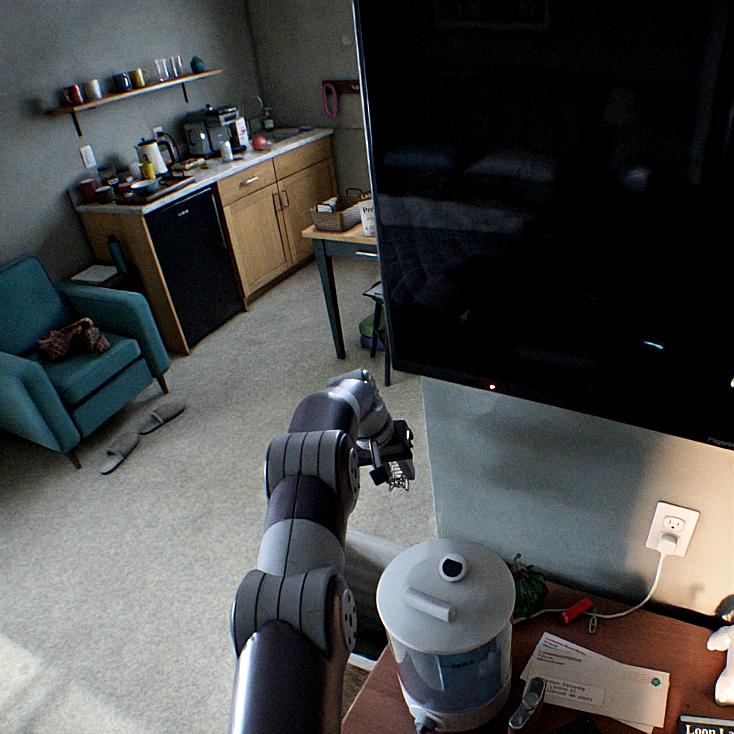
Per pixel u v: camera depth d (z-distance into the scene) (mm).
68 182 2638
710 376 637
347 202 2699
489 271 654
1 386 2139
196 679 1763
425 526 2263
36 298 2437
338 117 3642
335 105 3535
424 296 710
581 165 535
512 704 946
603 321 644
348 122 3645
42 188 2515
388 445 904
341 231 2552
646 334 634
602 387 704
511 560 1187
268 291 3779
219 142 3260
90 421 2450
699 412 674
